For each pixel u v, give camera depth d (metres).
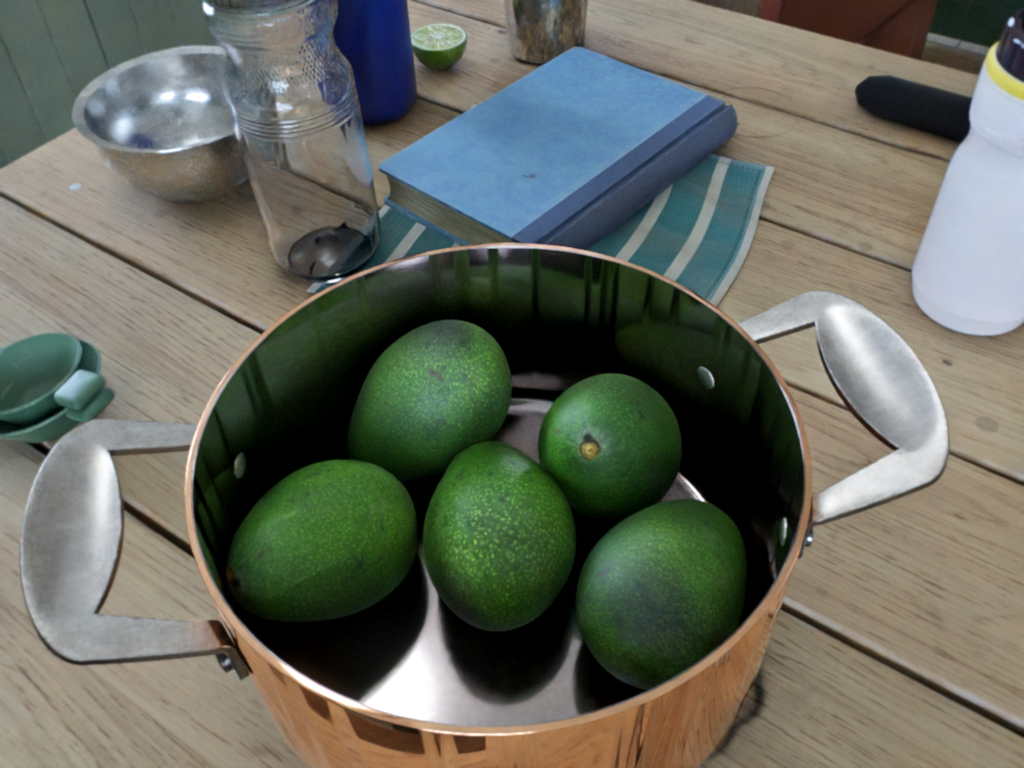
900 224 0.636
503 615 0.394
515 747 0.298
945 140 0.703
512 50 0.801
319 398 0.468
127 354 0.571
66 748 0.405
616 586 0.374
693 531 0.393
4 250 0.644
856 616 0.438
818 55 0.795
